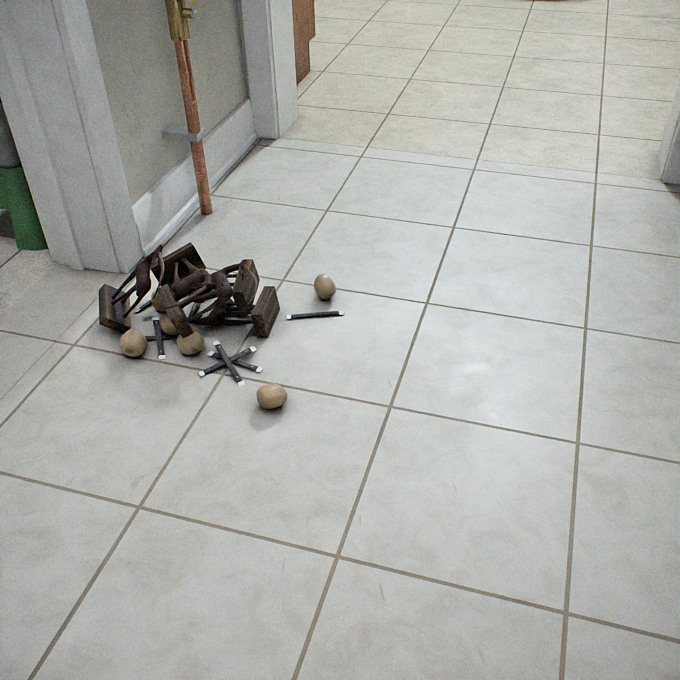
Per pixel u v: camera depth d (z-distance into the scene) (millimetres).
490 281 1517
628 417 1206
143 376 1307
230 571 994
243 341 1378
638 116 2163
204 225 1716
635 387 1261
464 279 1524
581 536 1028
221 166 1915
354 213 1747
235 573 992
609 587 965
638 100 2259
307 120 2184
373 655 899
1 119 2234
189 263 1376
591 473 1115
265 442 1177
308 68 2488
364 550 1016
